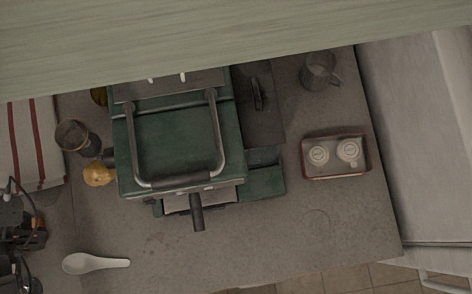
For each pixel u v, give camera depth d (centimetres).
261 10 35.0
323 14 37.6
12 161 97.9
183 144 69.4
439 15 41.9
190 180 65.1
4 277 69.5
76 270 93.4
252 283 94.2
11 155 98.2
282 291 180.8
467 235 71.4
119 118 70.8
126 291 94.0
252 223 96.8
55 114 101.0
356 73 104.1
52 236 96.4
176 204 93.2
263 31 38.7
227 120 70.2
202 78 71.4
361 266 182.7
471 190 67.8
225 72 71.9
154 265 95.1
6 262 72.3
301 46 43.3
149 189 68.0
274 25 37.9
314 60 102.4
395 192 100.3
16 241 79.1
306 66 94.8
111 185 98.7
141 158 68.9
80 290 94.0
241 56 43.1
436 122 75.1
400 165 94.5
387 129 98.4
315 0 35.0
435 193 80.2
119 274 94.7
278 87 103.4
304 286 181.1
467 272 73.5
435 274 181.9
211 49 40.4
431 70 73.7
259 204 97.7
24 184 97.1
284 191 93.3
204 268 94.9
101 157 70.7
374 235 96.2
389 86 92.9
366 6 37.5
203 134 69.7
